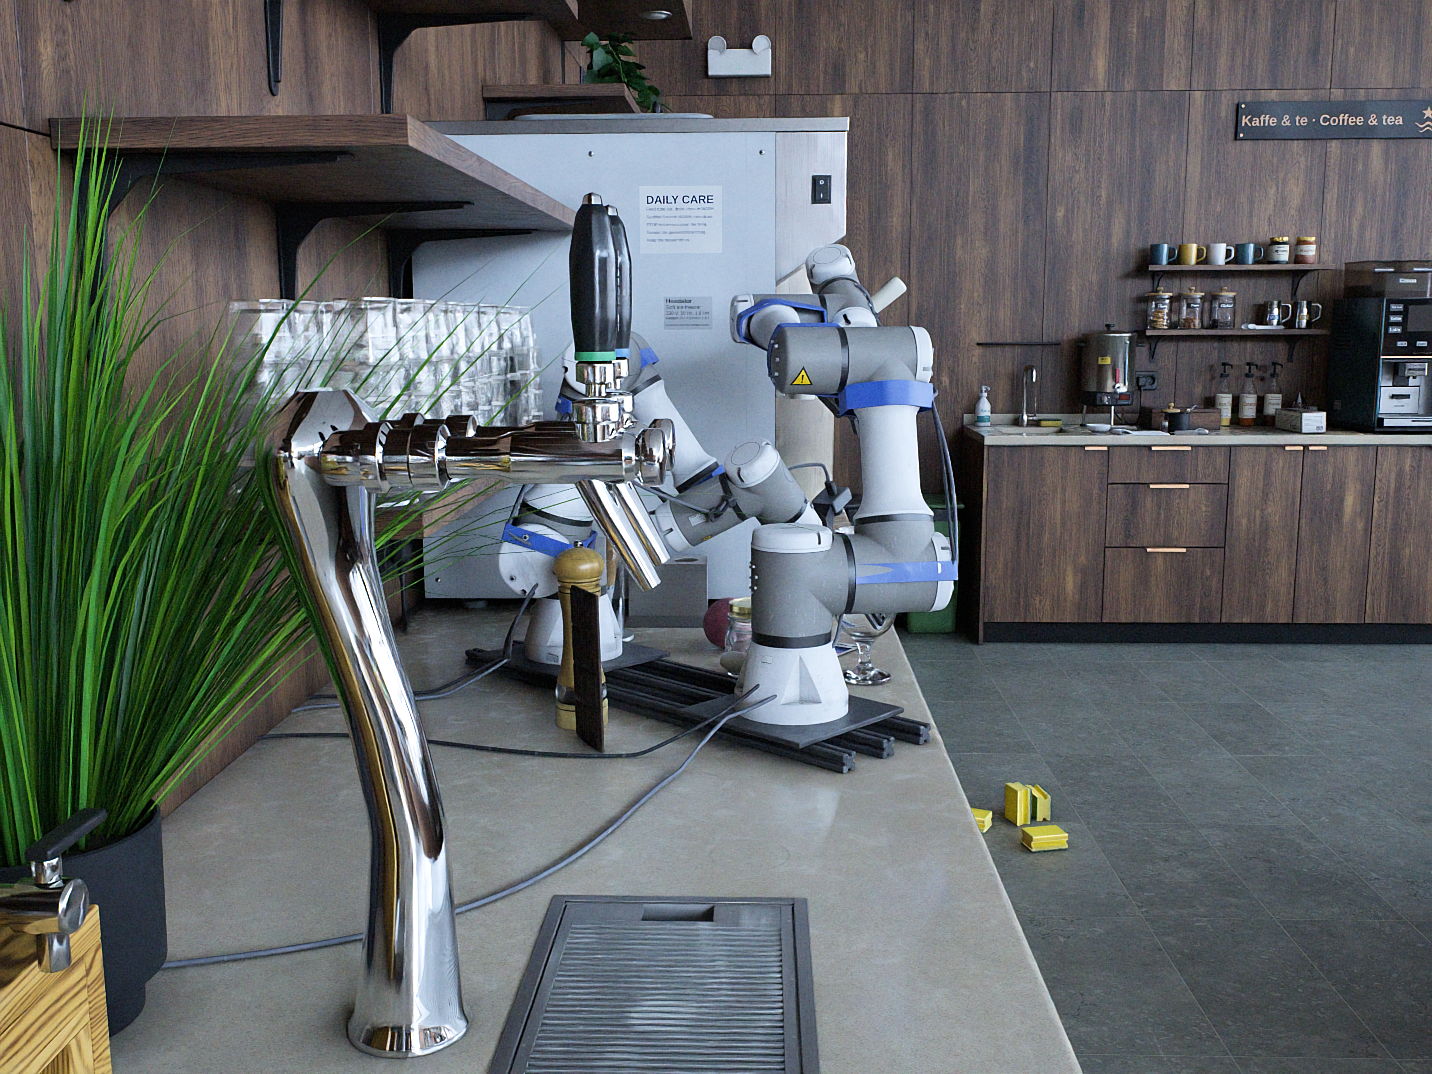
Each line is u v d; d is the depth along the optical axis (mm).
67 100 1093
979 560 5787
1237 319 6137
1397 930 3087
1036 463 5675
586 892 1101
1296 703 4911
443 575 2161
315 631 831
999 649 5733
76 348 878
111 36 1166
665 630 2032
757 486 1543
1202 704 4903
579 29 3615
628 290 846
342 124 1055
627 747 1475
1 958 610
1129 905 3225
